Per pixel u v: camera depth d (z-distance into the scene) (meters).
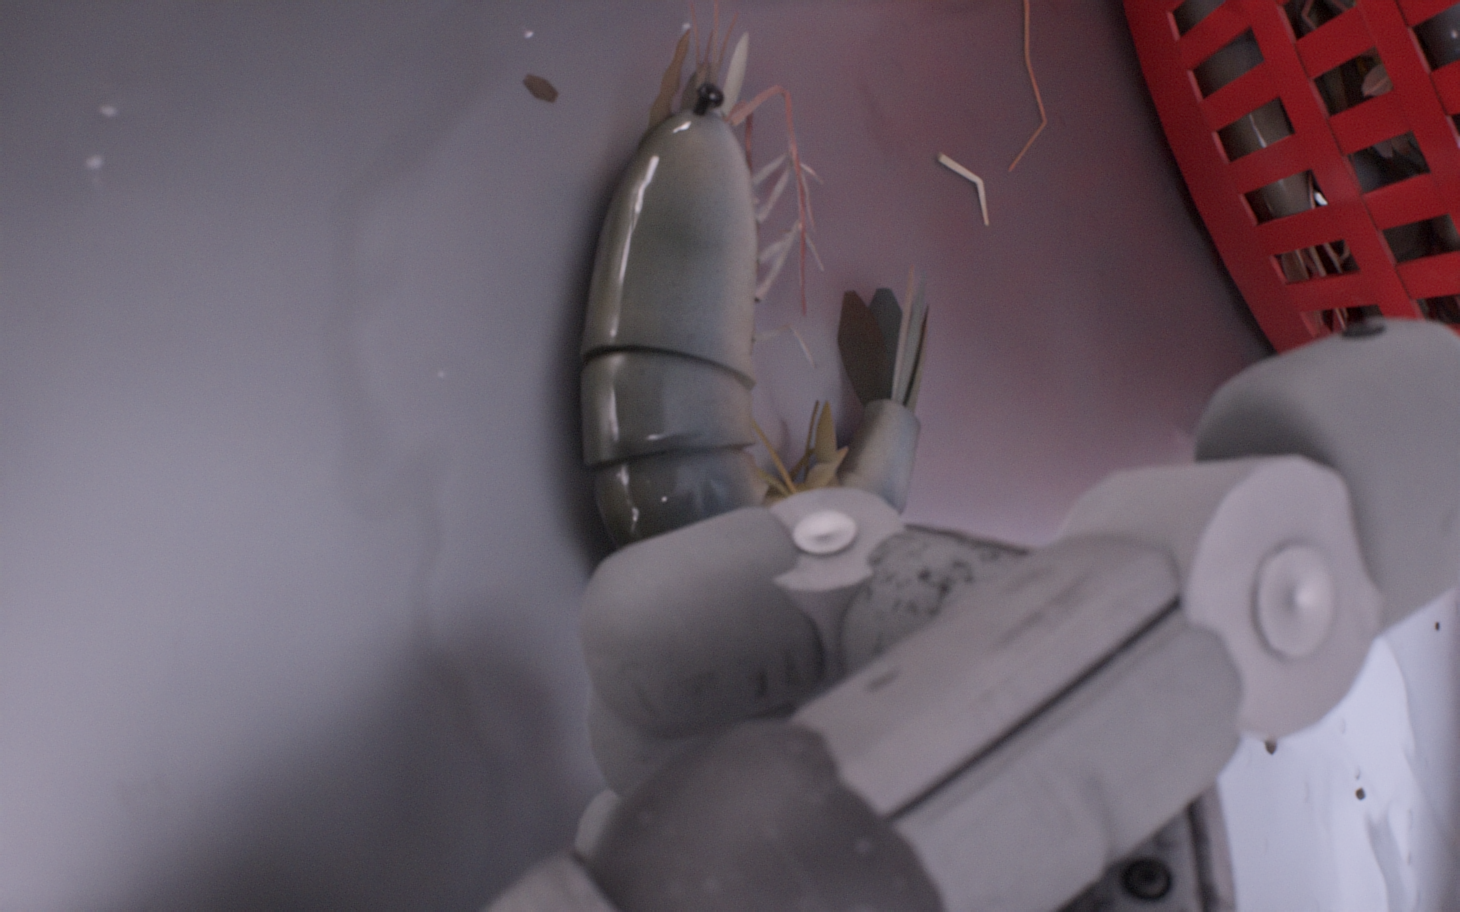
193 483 0.126
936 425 0.190
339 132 0.144
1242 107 0.216
